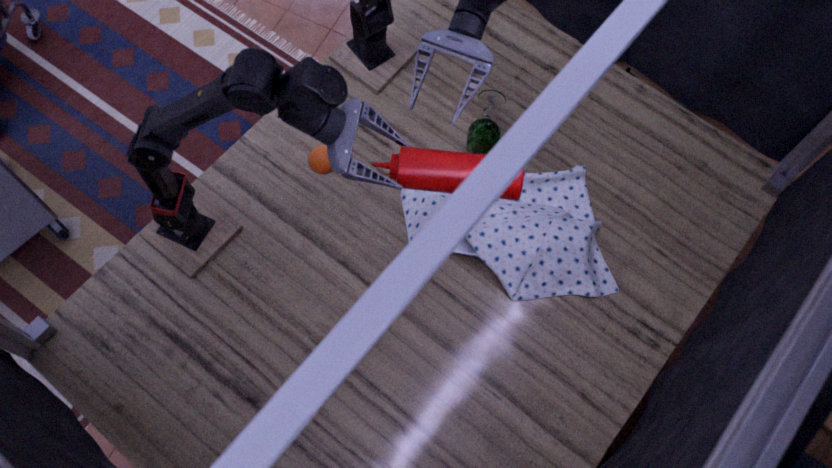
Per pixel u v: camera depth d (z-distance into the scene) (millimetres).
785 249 1250
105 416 1420
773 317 995
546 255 1513
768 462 622
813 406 682
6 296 2355
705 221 1612
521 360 1477
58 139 2594
